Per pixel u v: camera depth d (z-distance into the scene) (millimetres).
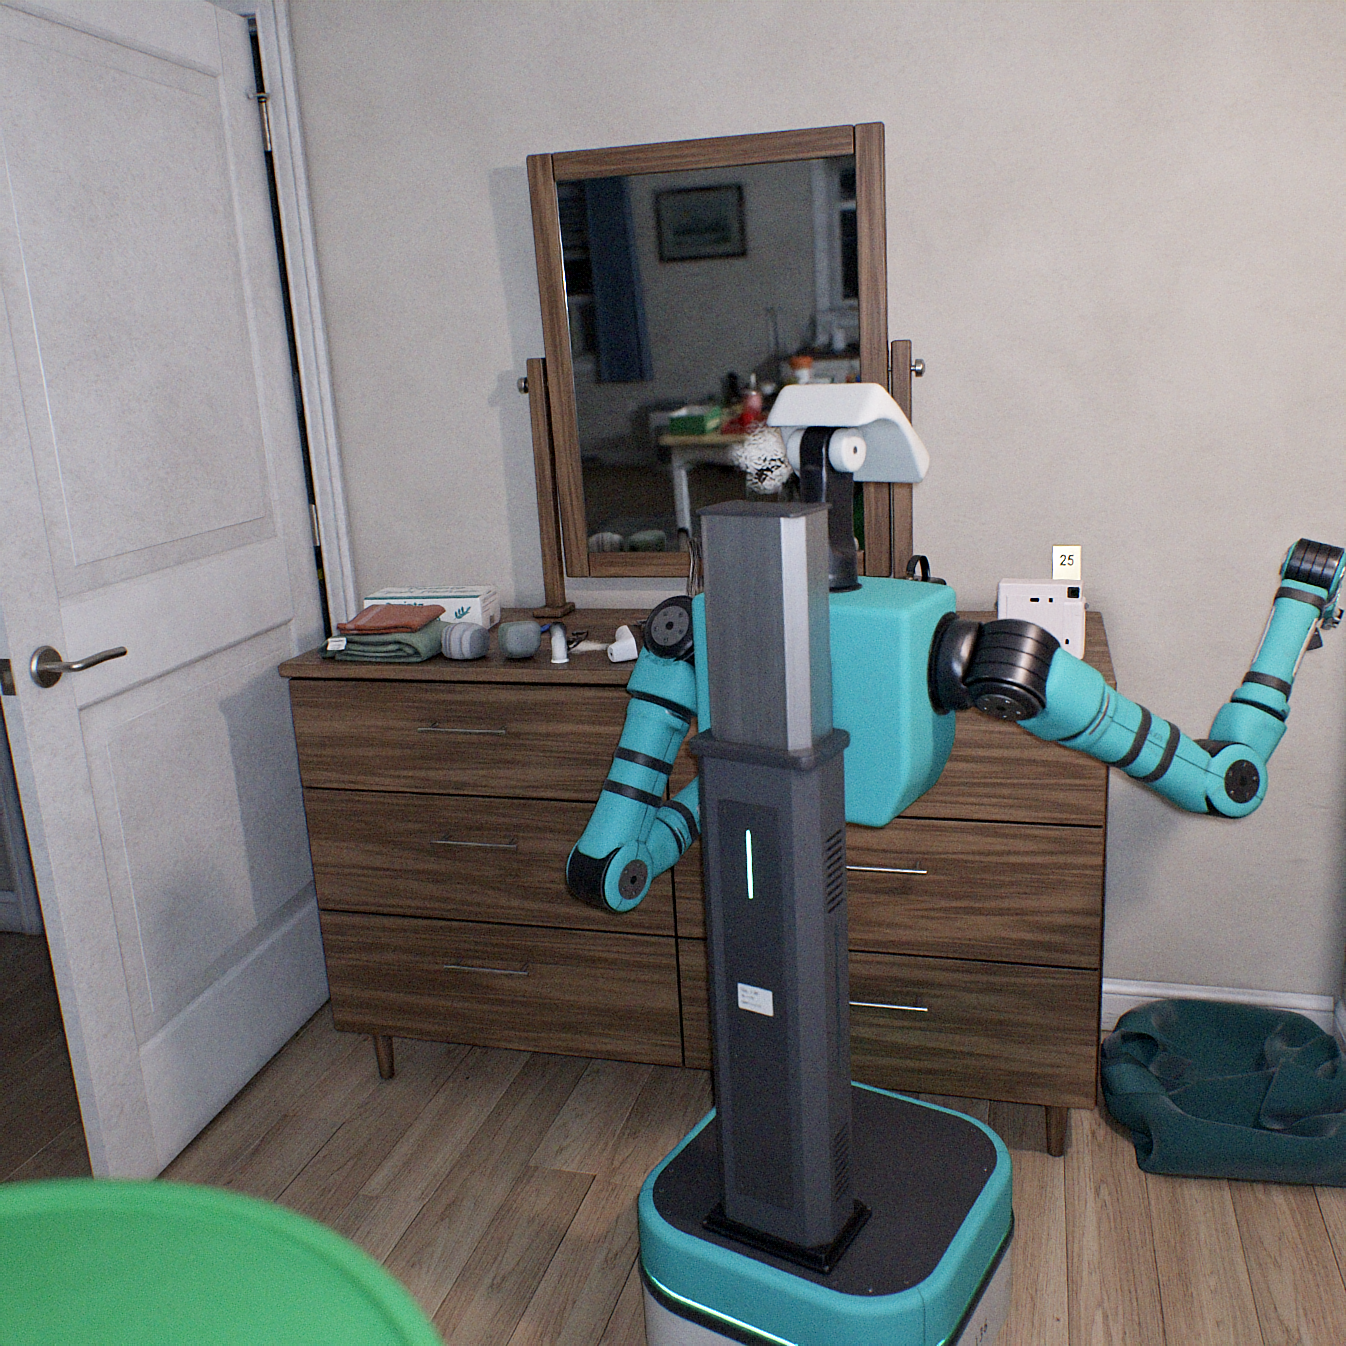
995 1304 1675
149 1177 2144
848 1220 1577
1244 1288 1807
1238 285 2108
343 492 2627
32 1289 683
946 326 2244
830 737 1432
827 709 1425
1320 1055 2149
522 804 2145
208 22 2297
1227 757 1526
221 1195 738
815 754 1377
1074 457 2244
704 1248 1571
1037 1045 2011
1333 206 2043
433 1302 1858
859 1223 1588
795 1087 1483
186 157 2238
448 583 2627
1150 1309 1777
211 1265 694
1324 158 2030
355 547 2662
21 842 3096
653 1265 1629
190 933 2258
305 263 2519
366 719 2182
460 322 2477
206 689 2303
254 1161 2210
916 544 2355
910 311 2253
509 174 2378
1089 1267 1862
